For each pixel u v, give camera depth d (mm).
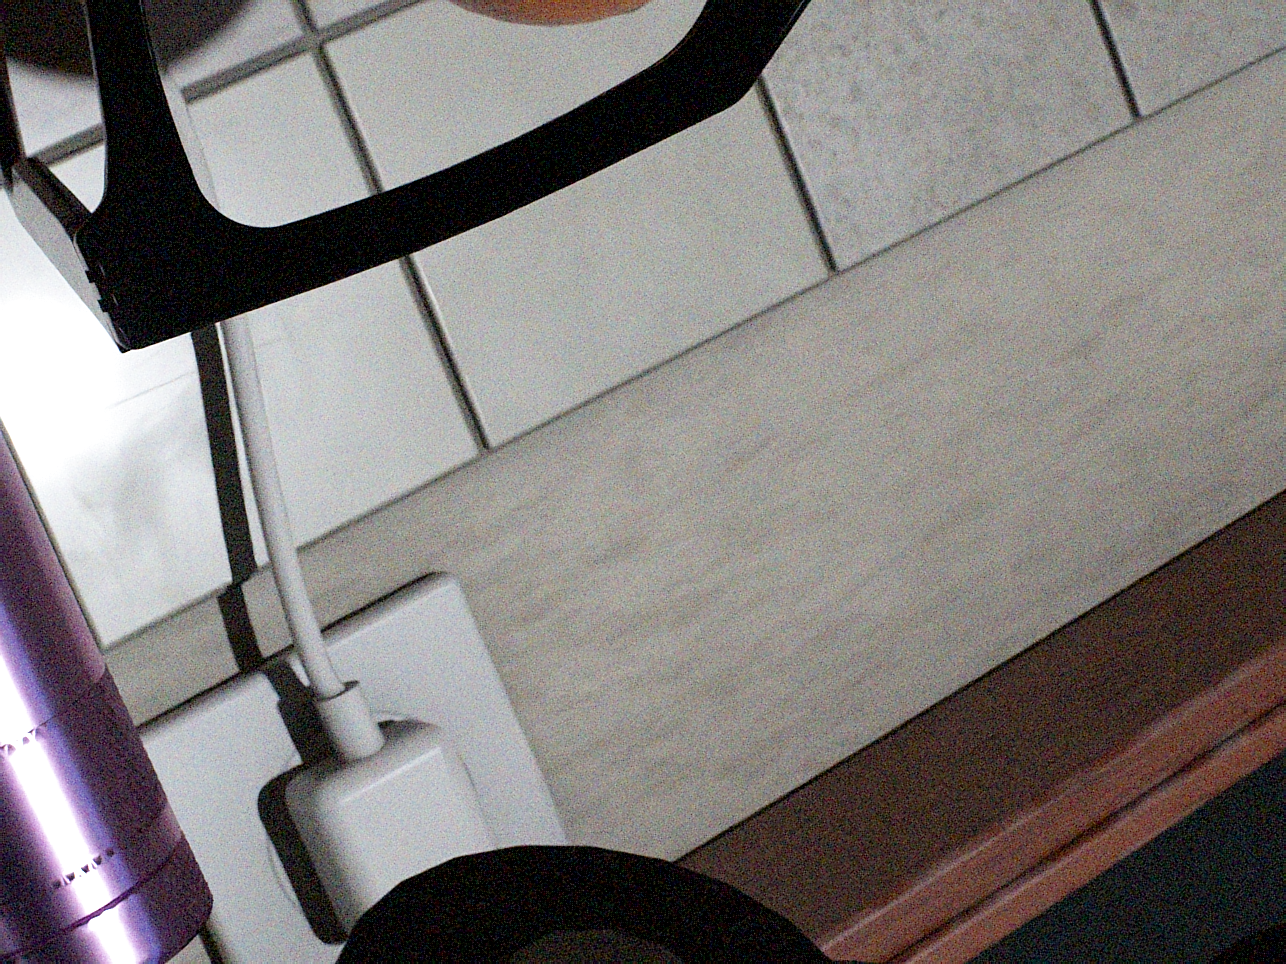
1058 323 734
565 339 662
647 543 680
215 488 623
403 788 615
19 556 223
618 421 676
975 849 622
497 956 104
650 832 681
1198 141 755
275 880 627
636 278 670
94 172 609
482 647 650
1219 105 759
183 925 229
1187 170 754
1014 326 728
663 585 682
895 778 678
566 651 670
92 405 609
